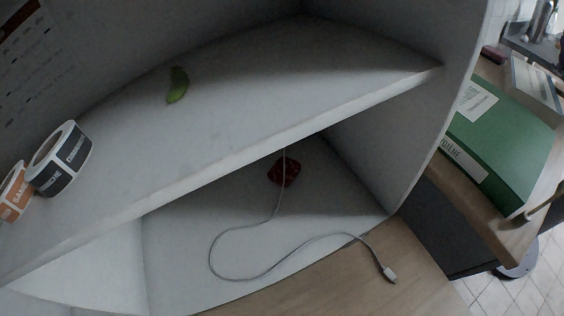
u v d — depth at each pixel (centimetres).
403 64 12.9
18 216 10.7
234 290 28.6
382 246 28.7
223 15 23.7
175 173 10.0
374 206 33.3
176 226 37.9
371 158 30.4
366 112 26.5
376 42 16.0
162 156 11.1
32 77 14.9
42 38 13.1
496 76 41.1
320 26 21.1
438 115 15.5
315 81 13.0
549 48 49.1
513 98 30.6
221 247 33.8
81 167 12.5
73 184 11.7
